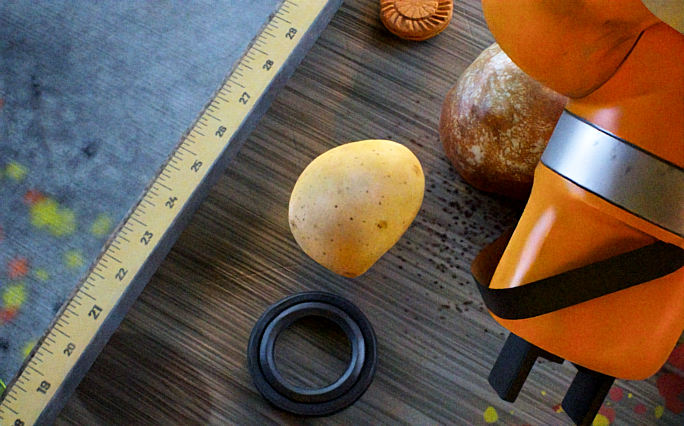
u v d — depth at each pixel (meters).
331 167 0.665
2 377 1.519
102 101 1.671
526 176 0.679
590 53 0.379
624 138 0.401
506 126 0.673
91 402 0.676
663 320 0.425
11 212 1.610
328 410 0.662
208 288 0.701
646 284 0.416
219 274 0.704
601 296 0.415
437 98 0.744
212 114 0.720
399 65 0.754
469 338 0.683
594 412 0.445
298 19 0.744
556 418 0.663
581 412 0.447
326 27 0.767
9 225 1.602
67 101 1.673
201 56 1.692
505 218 0.710
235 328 0.691
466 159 0.691
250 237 0.712
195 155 0.710
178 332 0.691
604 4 0.348
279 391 0.667
